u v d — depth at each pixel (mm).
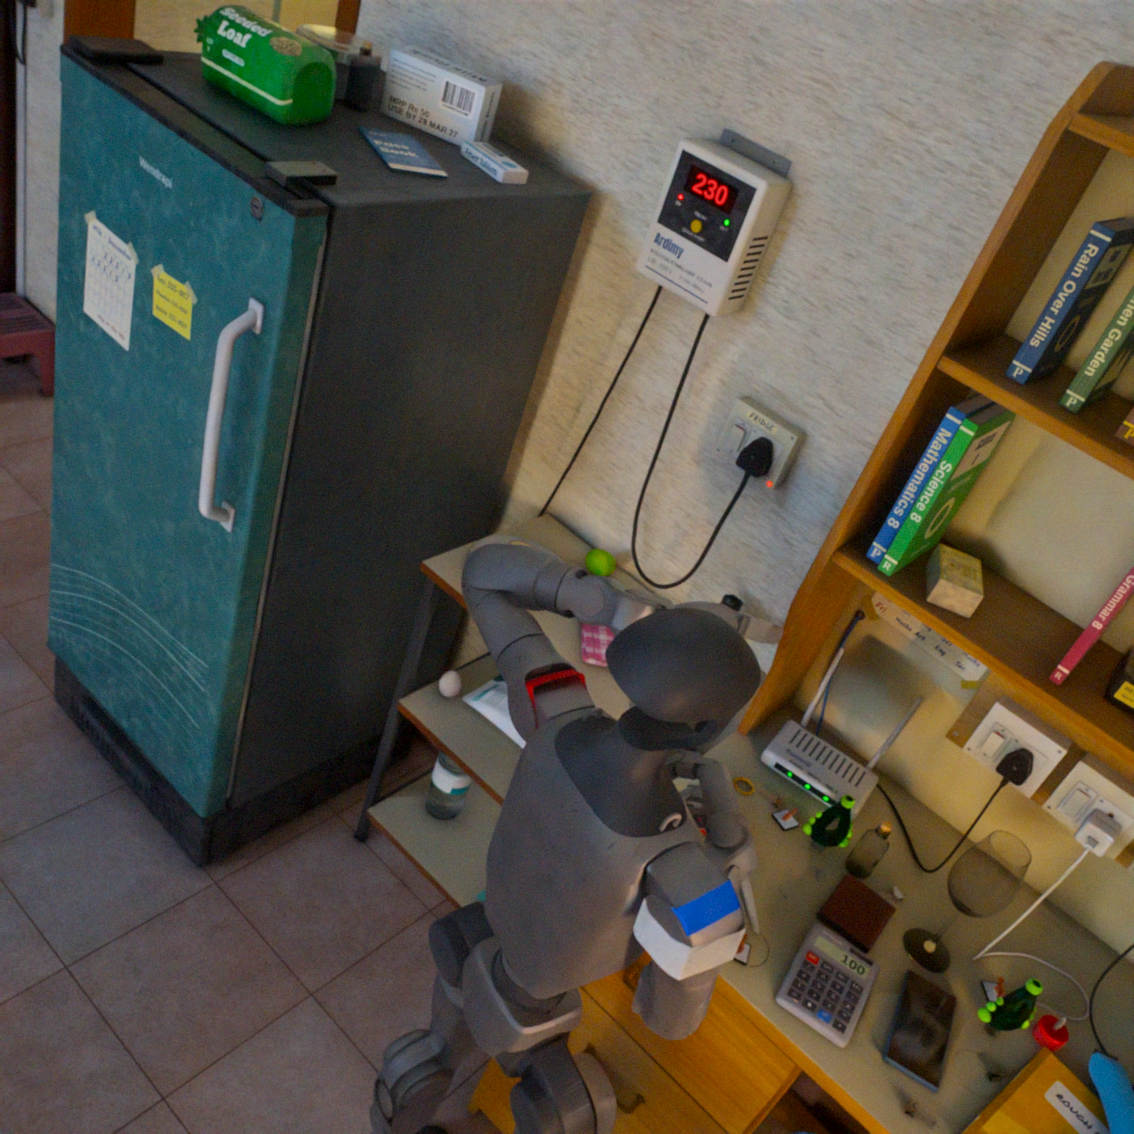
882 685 1742
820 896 1529
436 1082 1546
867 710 1774
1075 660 1346
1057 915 1643
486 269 1683
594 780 1039
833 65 1524
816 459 1720
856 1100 1288
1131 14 1284
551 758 1080
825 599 1609
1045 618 1500
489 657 2221
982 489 1546
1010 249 1261
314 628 1912
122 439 1787
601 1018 1570
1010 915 1612
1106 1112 1350
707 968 1012
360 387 1626
